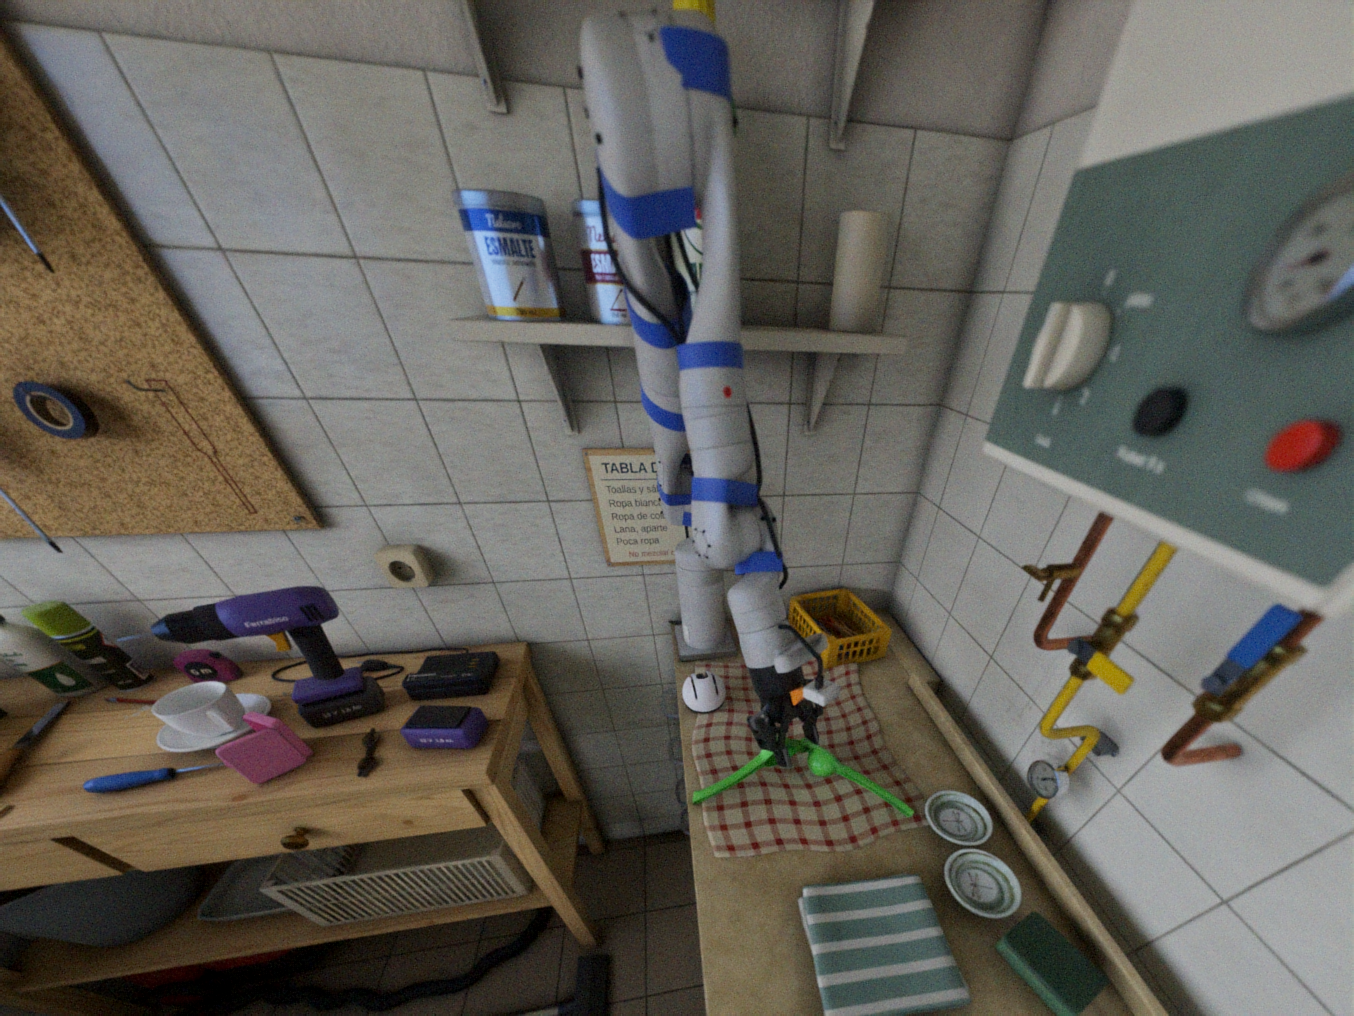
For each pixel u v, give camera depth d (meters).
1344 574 0.209
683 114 0.329
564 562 0.895
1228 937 0.463
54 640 0.778
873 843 0.635
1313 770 0.385
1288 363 0.217
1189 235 0.250
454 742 0.744
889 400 0.805
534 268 0.534
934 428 0.852
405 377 0.663
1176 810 0.500
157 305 0.561
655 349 0.485
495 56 0.493
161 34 0.456
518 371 0.682
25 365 0.575
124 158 0.497
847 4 0.511
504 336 0.548
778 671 0.553
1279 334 0.219
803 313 0.698
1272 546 0.231
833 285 0.634
